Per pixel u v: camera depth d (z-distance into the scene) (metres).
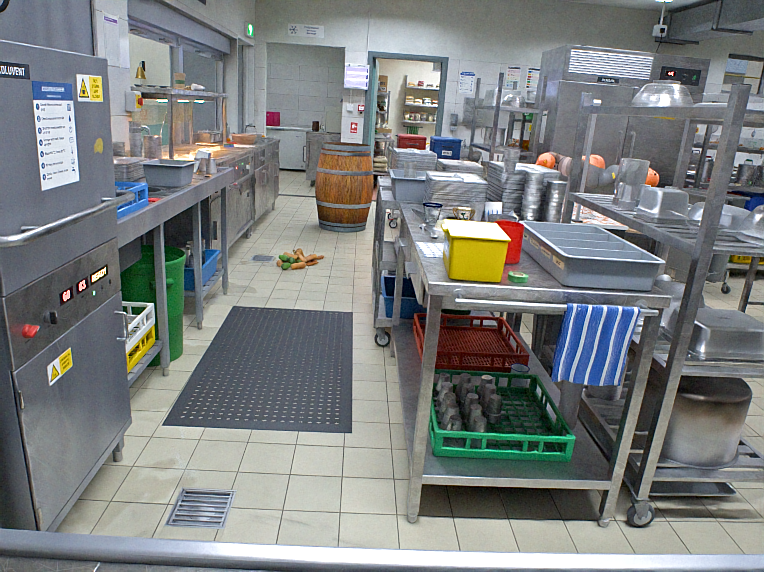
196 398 2.580
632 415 1.799
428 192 2.644
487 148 5.396
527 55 7.836
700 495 2.105
